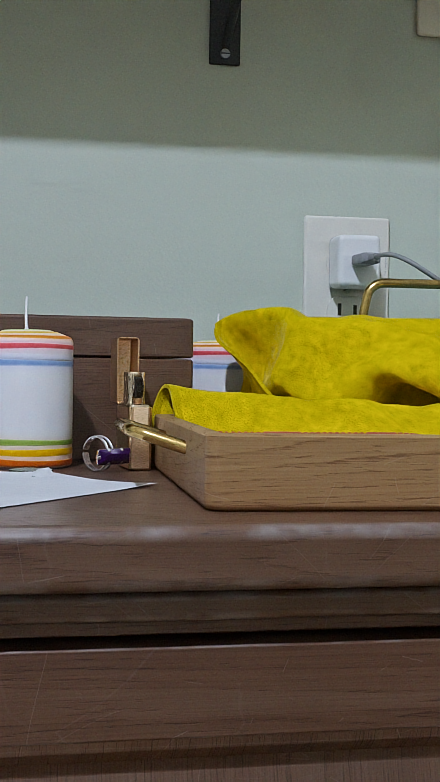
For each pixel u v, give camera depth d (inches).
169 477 23.19
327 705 17.62
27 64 35.44
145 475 24.34
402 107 37.74
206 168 36.55
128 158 36.08
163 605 16.87
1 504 18.55
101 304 36.00
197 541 16.55
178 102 36.35
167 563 16.47
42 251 35.63
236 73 36.68
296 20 37.02
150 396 28.47
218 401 26.28
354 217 37.34
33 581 16.12
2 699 16.69
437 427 26.13
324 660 17.60
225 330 30.47
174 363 28.60
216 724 17.30
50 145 35.62
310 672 17.56
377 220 37.43
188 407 25.95
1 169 35.35
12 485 21.61
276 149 36.97
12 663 16.71
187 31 36.36
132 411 25.35
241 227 36.80
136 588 16.45
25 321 26.13
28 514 17.52
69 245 35.78
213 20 36.35
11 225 35.44
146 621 17.15
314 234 37.03
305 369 28.37
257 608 17.13
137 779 17.37
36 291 35.61
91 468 25.09
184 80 36.37
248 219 36.84
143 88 36.13
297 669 17.52
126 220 36.10
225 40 36.12
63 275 35.76
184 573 16.52
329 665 17.61
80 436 28.08
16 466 25.23
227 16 35.46
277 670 17.46
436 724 17.96
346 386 27.81
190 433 19.97
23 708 16.75
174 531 16.54
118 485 21.85
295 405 26.49
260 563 16.73
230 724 17.34
